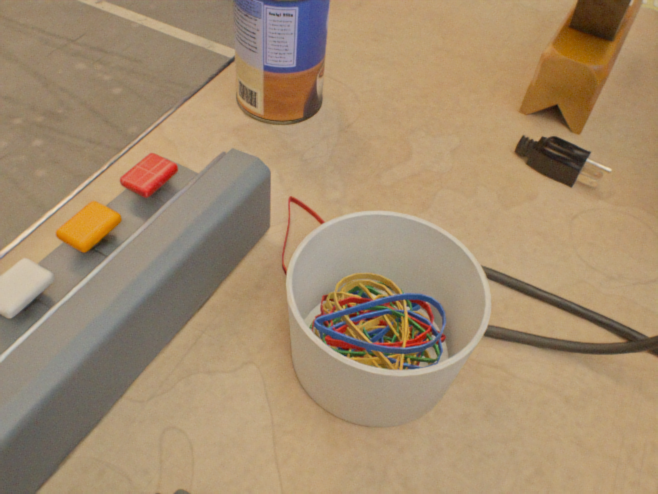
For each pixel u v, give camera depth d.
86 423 0.329
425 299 0.372
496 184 0.499
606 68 0.509
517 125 0.551
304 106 0.520
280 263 0.428
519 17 0.678
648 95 0.599
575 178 0.494
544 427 0.364
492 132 0.542
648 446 0.361
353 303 0.387
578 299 0.428
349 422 0.356
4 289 0.344
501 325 0.409
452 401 0.370
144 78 2.079
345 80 0.576
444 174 0.501
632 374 0.392
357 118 0.540
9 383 0.286
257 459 0.338
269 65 0.484
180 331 0.387
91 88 2.022
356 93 0.564
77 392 0.308
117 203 0.418
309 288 0.381
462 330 0.365
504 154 0.524
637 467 0.352
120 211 0.413
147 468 0.330
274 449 0.343
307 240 0.350
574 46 0.523
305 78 0.499
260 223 0.422
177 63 2.150
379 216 0.370
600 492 0.341
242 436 0.346
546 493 0.338
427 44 0.628
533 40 0.649
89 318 0.311
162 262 0.340
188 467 0.332
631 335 0.404
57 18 2.275
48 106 1.946
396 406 0.330
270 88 0.499
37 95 1.977
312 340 0.308
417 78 0.587
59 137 1.857
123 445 0.337
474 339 0.315
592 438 0.362
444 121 0.547
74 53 2.141
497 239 0.459
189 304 0.378
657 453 0.359
